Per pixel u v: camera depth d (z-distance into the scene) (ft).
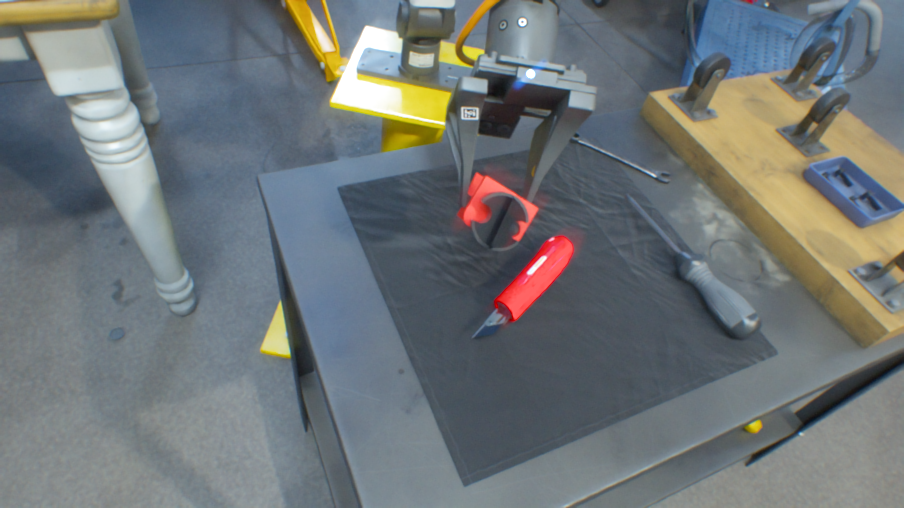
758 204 2.217
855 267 2.036
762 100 2.715
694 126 2.491
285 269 1.853
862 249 2.118
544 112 1.591
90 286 4.159
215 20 6.632
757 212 2.230
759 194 2.246
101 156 2.859
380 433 1.539
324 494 3.462
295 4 6.548
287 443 3.629
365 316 1.771
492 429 1.586
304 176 2.128
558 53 7.229
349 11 7.182
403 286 1.862
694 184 2.419
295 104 5.839
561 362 1.757
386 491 1.444
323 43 6.108
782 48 6.894
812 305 2.062
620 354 1.807
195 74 5.930
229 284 4.336
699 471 3.261
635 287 1.996
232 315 4.168
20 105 5.271
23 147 4.943
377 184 2.149
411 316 1.789
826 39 2.615
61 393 3.635
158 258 3.540
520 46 1.377
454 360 1.710
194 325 4.073
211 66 6.056
